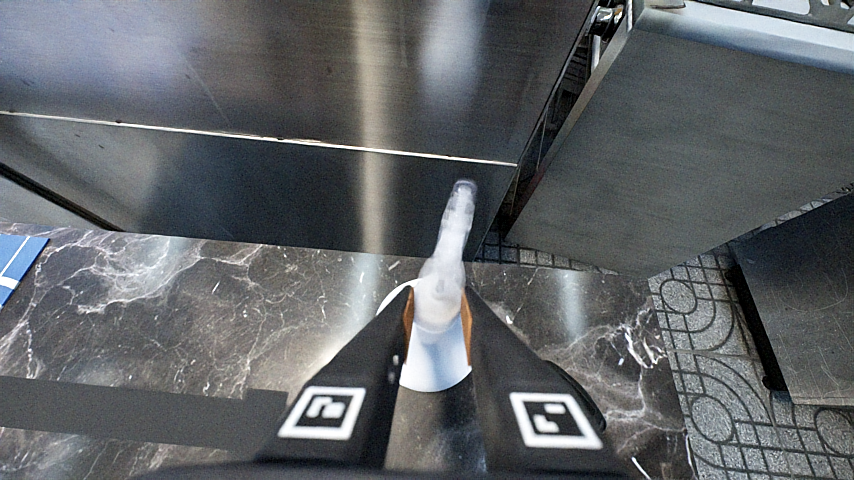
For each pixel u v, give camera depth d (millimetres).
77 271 323
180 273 327
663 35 490
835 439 933
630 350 309
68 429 261
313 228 540
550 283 338
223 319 307
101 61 278
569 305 327
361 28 230
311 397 67
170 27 243
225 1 222
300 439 57
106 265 327
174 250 338
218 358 291
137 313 306
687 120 594
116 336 296
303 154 363
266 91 290
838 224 826
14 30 259
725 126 583
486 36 226
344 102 292
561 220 982
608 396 289
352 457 55
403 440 267
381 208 456
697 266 1180
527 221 1042
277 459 53
